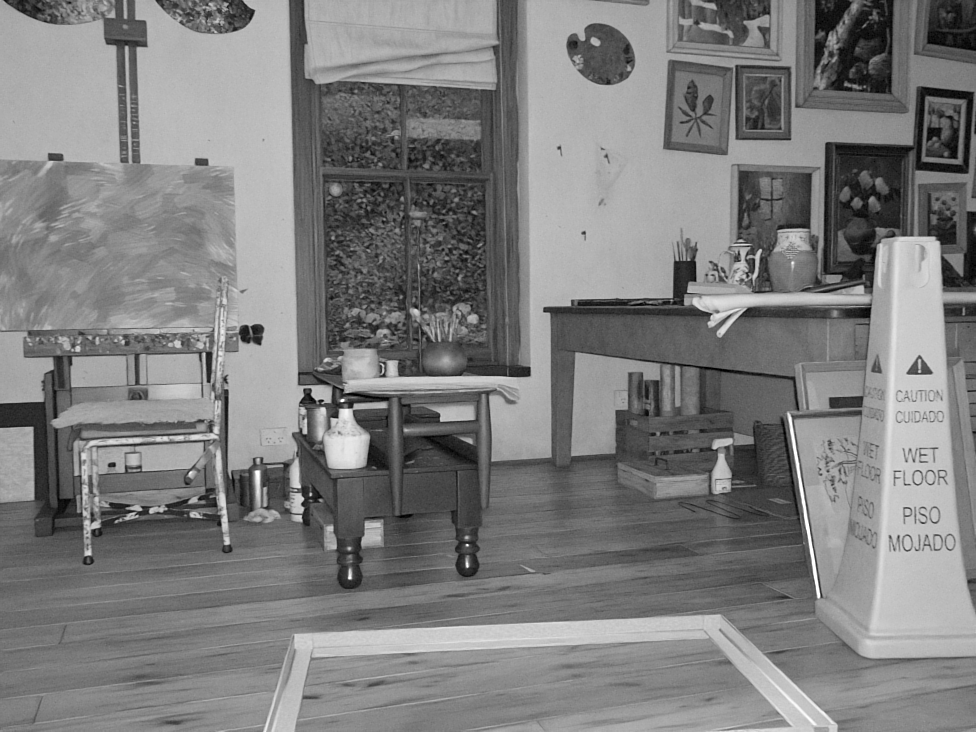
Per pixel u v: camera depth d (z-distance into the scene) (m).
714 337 3.187
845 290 3.514
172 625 2.365
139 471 3.809
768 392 4.469
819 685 1.955
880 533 2.140
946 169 5.318
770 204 4.967
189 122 4.085
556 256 4.647
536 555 2.977
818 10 4.991
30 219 3.449
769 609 2.436
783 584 2.646
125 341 3.421
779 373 2.850
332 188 4.467
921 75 5.258
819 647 2.167
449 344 2.798
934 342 2.137
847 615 2.229
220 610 2.476
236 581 2.734
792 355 2.787
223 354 3.016
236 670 2.070
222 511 3.035
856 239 5.154
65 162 3.488
